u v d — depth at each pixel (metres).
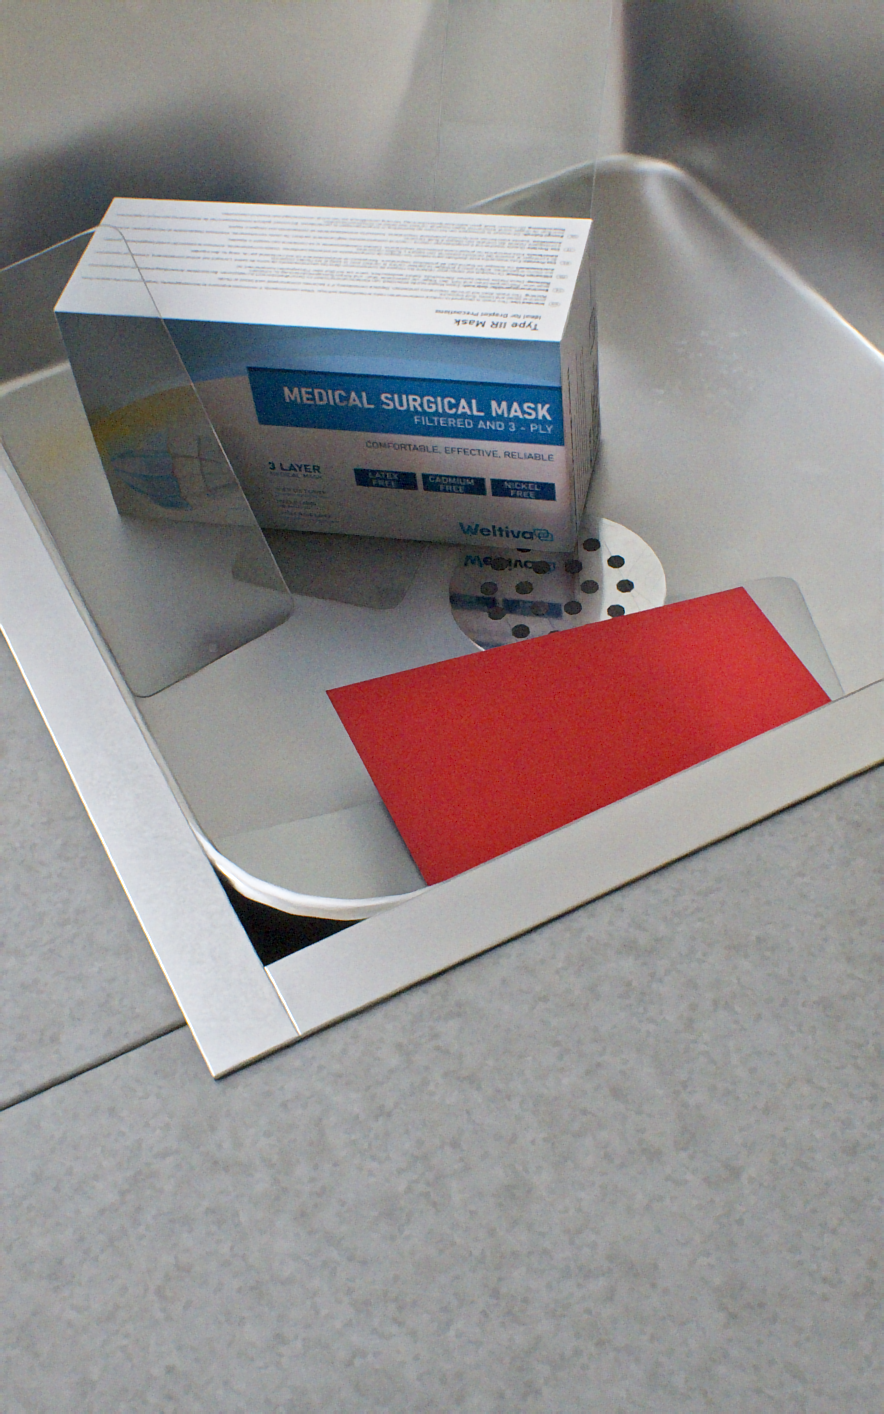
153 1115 0.321
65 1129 0.321
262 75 0.723
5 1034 0.334
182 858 0.354
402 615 0.666
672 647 0.633
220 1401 0.288
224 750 0.632
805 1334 0.287
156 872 0.353
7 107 0.684
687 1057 0.319
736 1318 0.289
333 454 0.660
